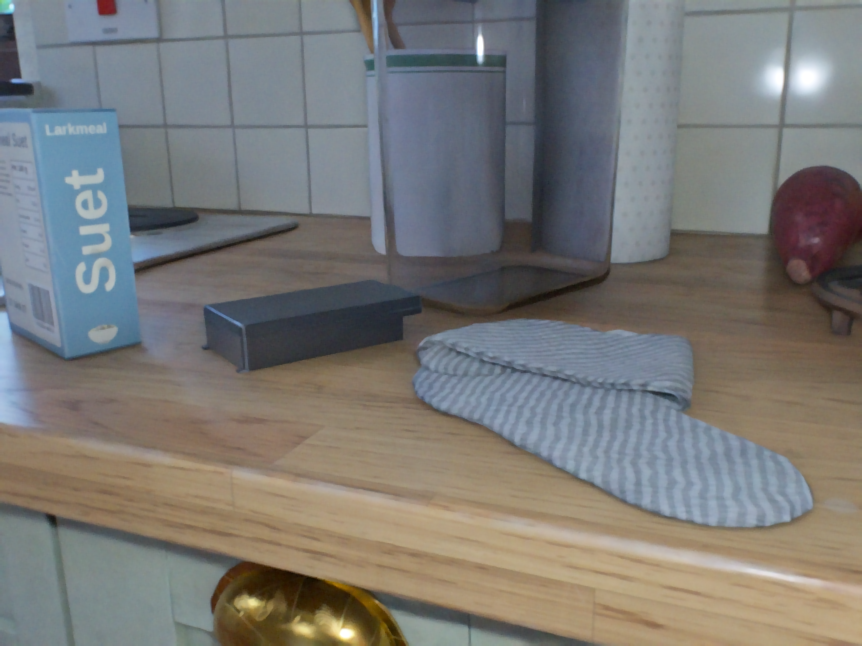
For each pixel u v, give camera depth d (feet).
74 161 1.376
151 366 1.391
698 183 2.626
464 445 1.055
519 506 0.895
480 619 1.078
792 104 2.466
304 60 3.057
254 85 3.166
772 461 0.962
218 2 3.138
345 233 2.768
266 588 1.157
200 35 3.204
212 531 1.036
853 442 1.048
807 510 0.866
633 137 2.101
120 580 1.336
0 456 1.161
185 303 1.827
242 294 1.905
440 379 1.264
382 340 1.495
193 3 3.181
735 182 2.582
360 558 0.955
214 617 1.200
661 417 1.097
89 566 1.357
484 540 0.882
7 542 1.426
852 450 1.024
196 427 1.126
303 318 1.394
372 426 1.121
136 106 3.408
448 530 0.897
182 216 2.812
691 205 2.651
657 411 1.112
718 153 2.580
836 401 1.189
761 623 0.784
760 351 1.426
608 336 1.391
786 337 1.507
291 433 1.101
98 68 3.435
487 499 0.912
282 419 1.150
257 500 0.994
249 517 1.006
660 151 2.142
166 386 1.291
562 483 0.947
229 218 2.963
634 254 2.184
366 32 2.365
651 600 0.823
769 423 1.112
